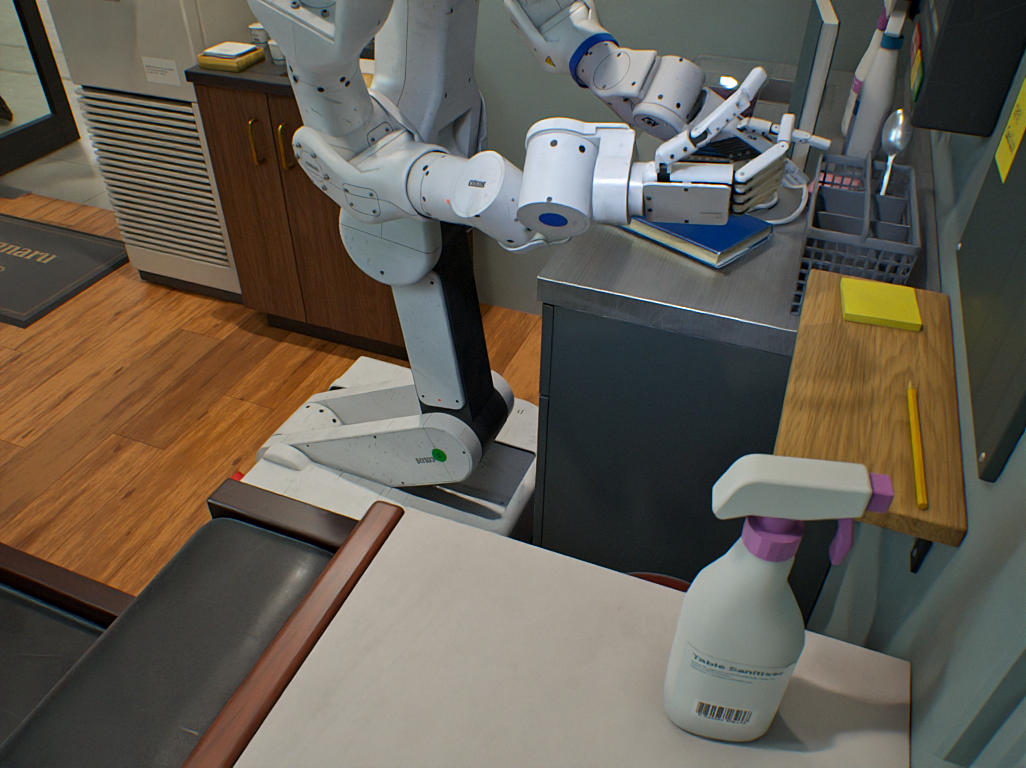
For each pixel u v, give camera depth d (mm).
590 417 1212
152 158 2423
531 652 660
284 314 2443
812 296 855
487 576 721
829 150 1472
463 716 614
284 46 871
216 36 2203
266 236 2279
